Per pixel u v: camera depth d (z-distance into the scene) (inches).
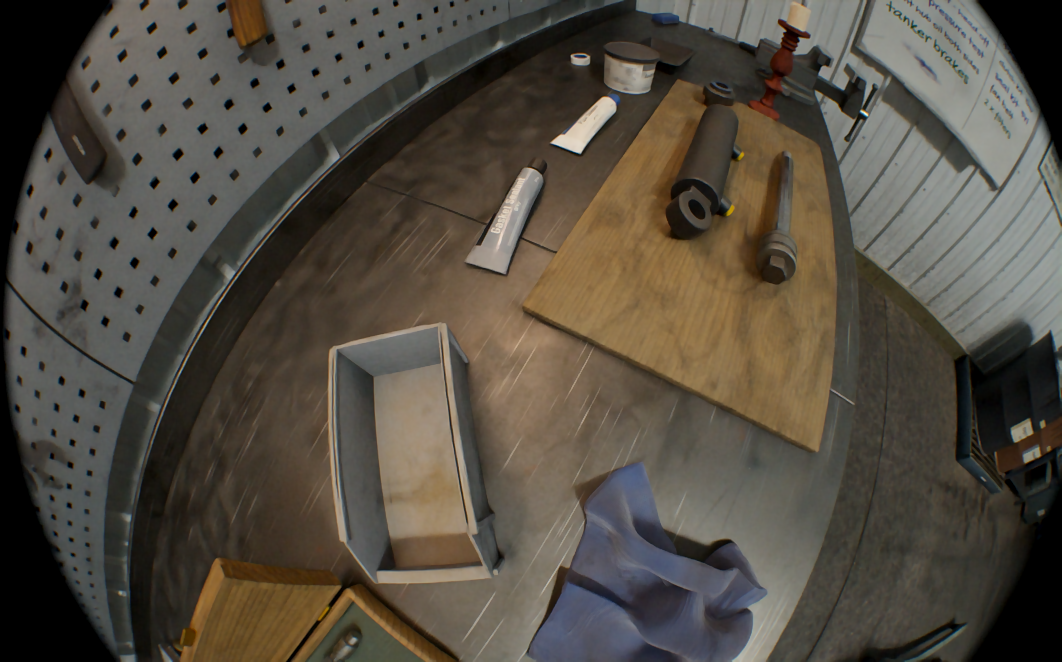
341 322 13.20
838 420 10.69
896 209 39.42
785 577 8.20
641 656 7.26
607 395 11.72
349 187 16.33
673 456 10.69
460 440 8.31
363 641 7.30
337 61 11.72
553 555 9.41
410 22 12.87
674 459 10.65
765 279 12.51
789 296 12.80
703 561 8.98
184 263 8.65
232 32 6.03
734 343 11.92
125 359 6.26
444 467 10.56
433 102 18.47
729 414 11.21
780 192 14.41
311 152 14.67
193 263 9.14
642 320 12.42
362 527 8.05
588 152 17.52
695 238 14.13
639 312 12.57
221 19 4.35
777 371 11.35
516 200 14.30
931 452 36.52
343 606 7.53
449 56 19.38
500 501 10.23
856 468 39.01
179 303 10.13
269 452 10.63
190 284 10.62
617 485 10.11
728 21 34.79
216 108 6.92
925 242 37.78
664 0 37.12
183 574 6.87
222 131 7.81
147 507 7.06
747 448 10.61
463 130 18.95
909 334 49.33
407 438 10.98
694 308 12.60
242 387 11.85
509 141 18.14
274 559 8.61
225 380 11.98
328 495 10.08
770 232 12.44
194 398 10.78
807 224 14.82
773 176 16.50
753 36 34.60
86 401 3.77
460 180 16.69
